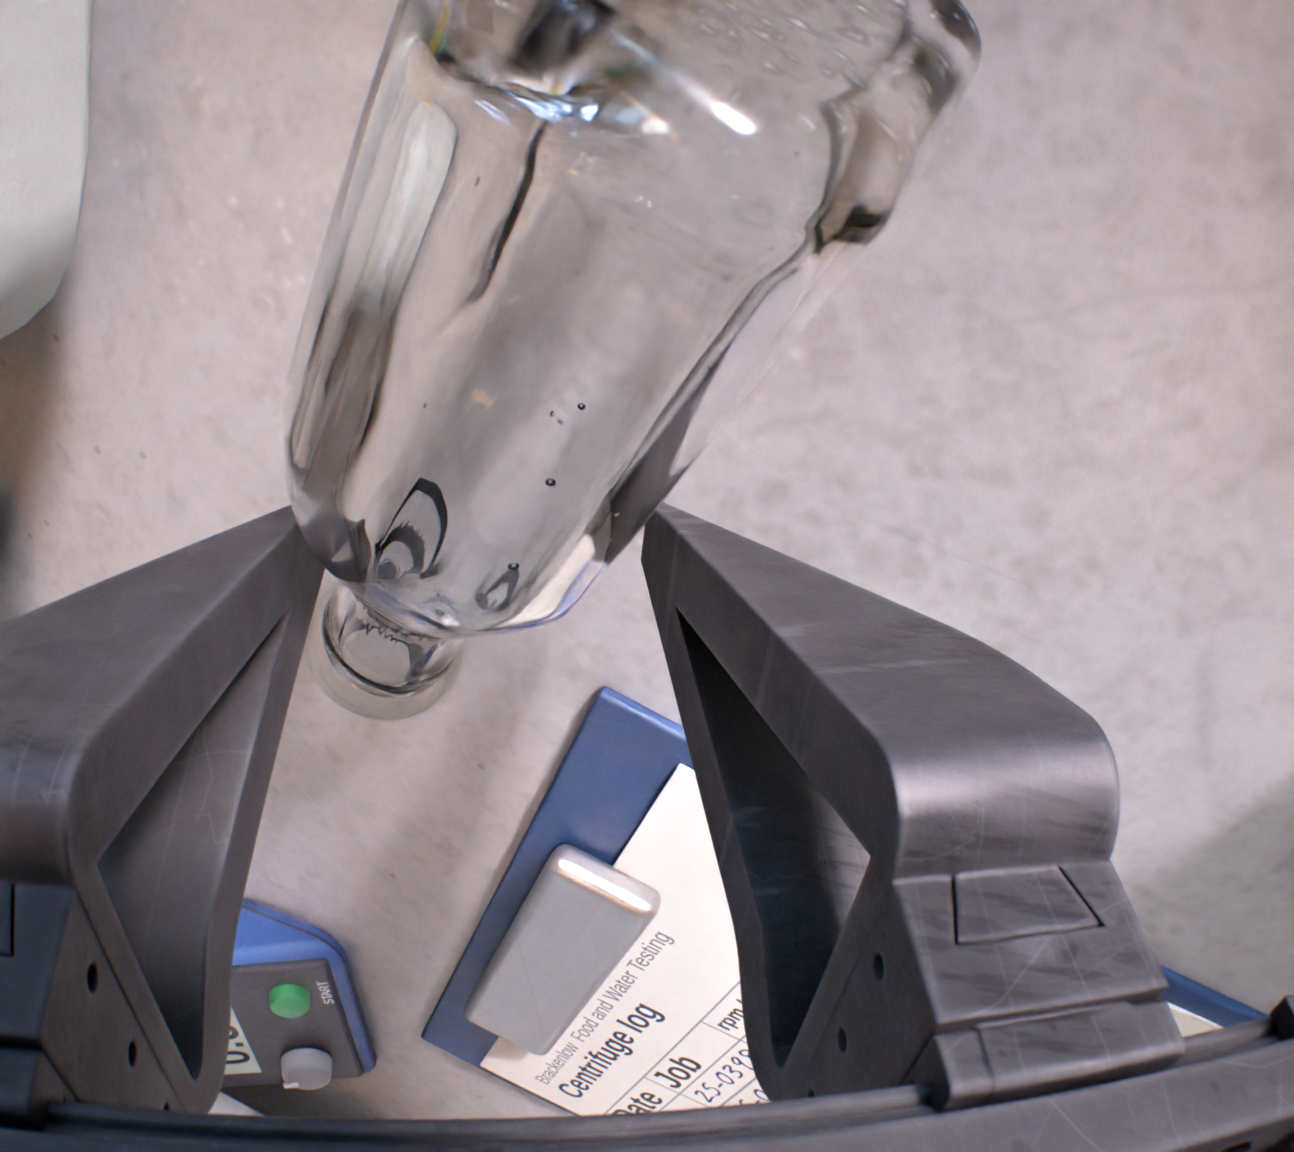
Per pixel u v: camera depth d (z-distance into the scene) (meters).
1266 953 0.175
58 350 0.185
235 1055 0.278
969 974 0.070
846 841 0.114
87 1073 0.066
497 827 0.219
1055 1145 0.061
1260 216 0.112
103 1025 0.070
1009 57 0.112
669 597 0.136
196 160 0.153
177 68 0.145
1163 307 0.122
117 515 0.204
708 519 0.161
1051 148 0.117
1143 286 0.122
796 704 0.094
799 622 0.101
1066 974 0.070
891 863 0.076
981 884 0.077
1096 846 0.078
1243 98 0.106
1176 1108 0.063
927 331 0.134
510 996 0.237
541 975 0.227
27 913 0.065
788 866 0.111
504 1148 0.061
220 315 0.168
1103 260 0.122
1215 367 0.124
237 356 0.172
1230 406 0.126
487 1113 0.307
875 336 0.137
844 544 0.156
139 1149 0.055
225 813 0.107
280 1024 0.272
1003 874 0.077
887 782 0.077
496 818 0.218
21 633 0.085
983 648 0.095
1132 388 0.129
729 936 0.209
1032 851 0.077
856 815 0.082
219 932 0.101
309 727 0.221
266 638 0.122
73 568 0.219
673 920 0.212
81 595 0.095
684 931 0.213
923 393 0.139
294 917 0.272
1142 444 0.133
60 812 0.066
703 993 0.224
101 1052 0.069
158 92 0.148
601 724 0.188
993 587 0.152
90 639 0.086
